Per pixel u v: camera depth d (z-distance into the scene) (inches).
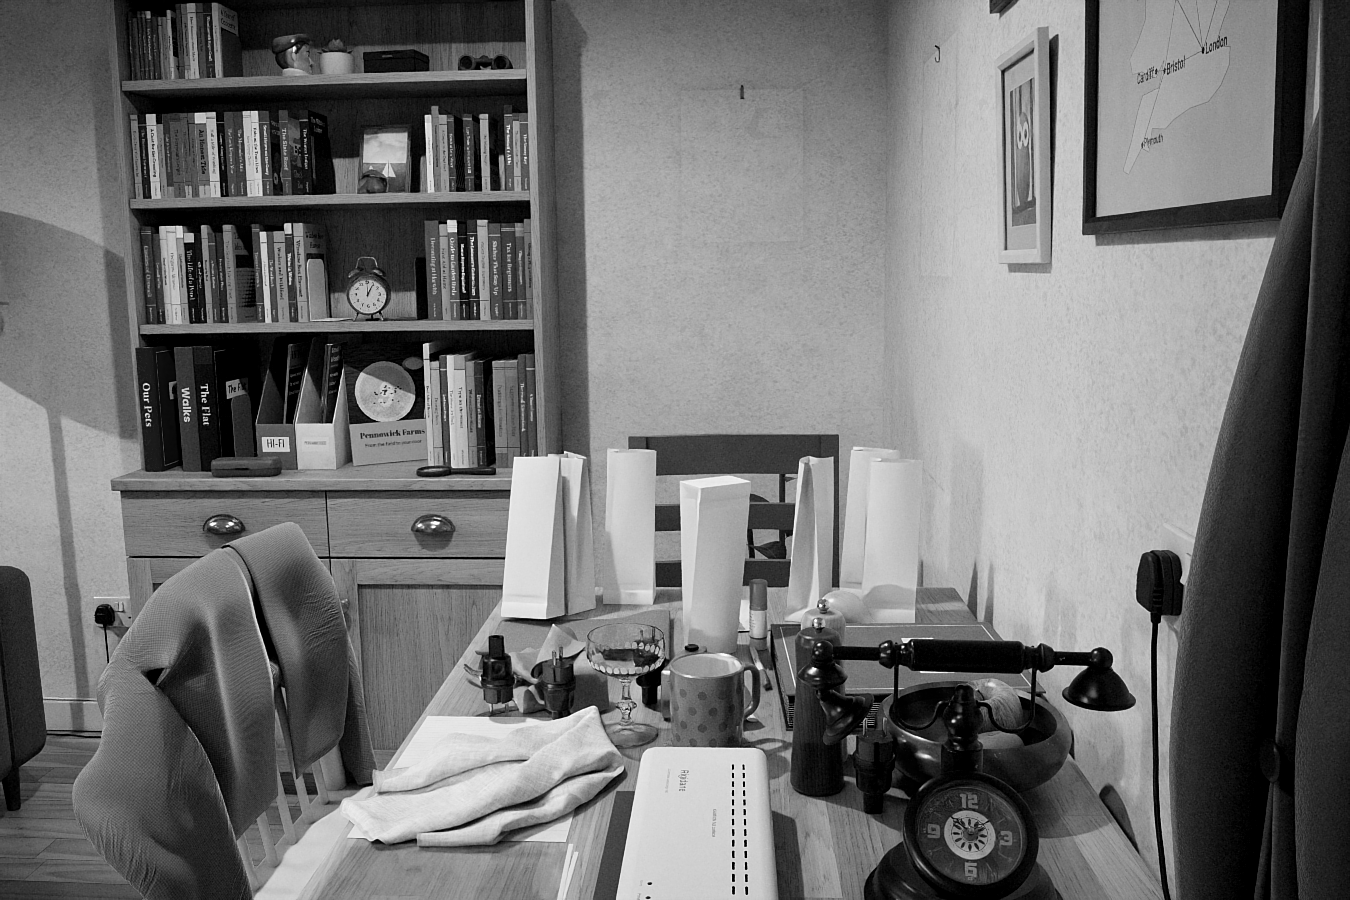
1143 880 38.51
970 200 72.65
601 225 113.82
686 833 37.12
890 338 109.59
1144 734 42.17
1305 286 17.08
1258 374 17.33
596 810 44.26
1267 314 17.33
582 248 114.27
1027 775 42.57
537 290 103.85
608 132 112.39
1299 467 17.15
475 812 42.52
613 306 115.02
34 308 117.87
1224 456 17.77
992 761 42.27
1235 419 17.61
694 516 60.51
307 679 66.79
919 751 43.37
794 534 66.66
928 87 87.56
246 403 112.38
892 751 43.42
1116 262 45.14
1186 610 18.64
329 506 103.48
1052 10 53.65
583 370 116.16
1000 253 62.39
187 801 52.44
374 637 105.55
